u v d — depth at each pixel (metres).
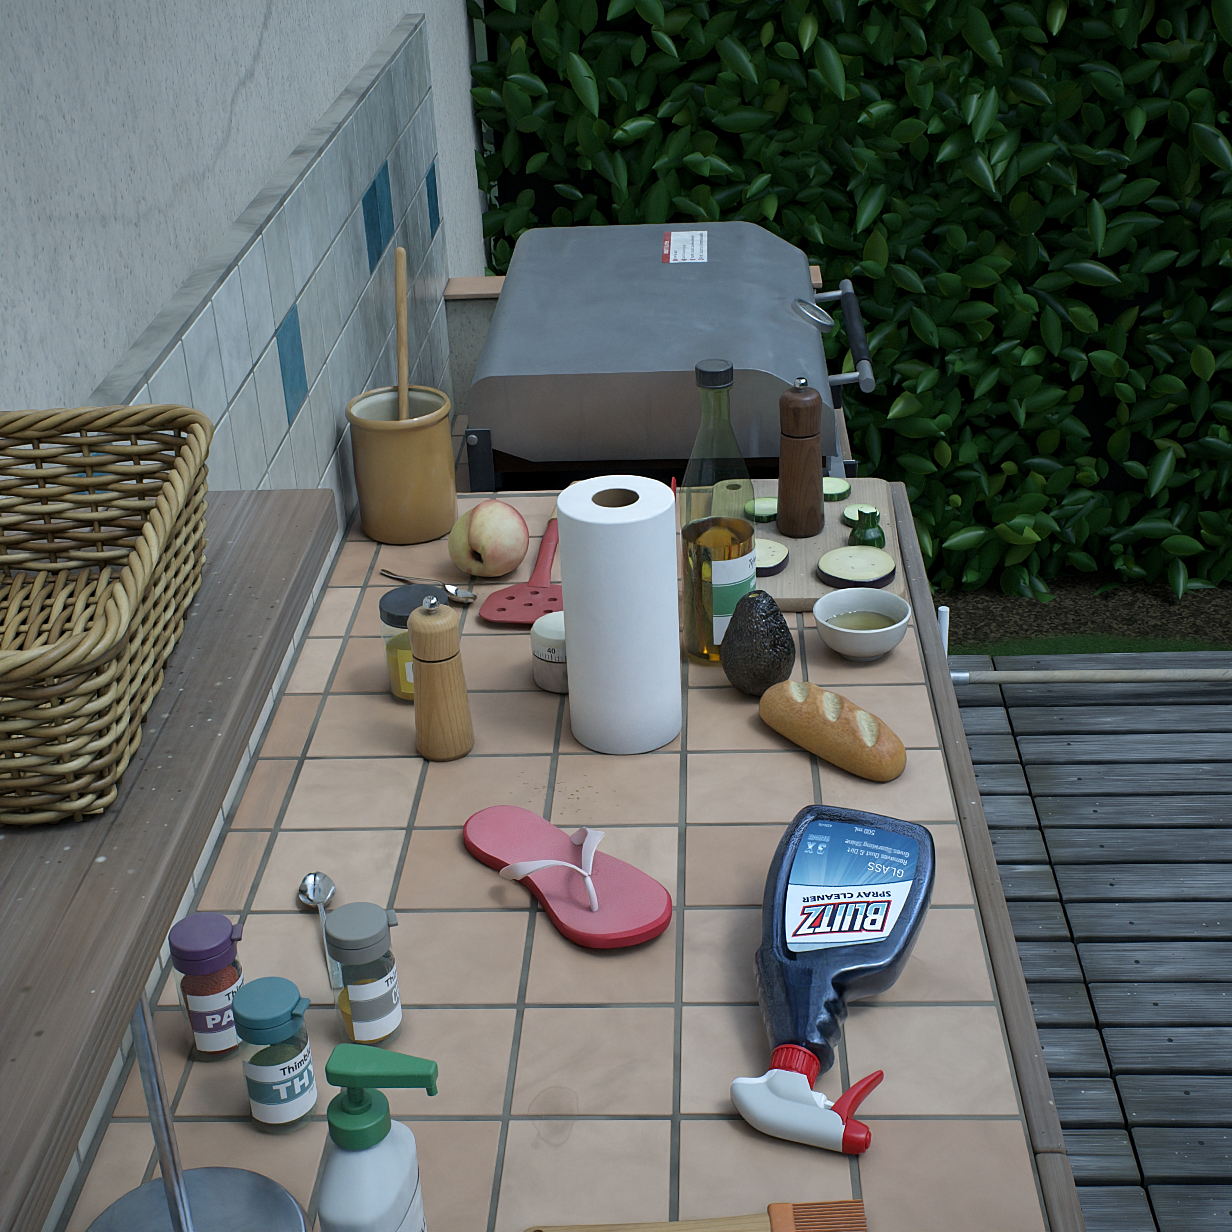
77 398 1.281
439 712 1.580
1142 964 2.714
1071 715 3.348
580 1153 1.175
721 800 1.528
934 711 1.643
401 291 1.998
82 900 0.661
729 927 1.376
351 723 1.669
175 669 0.812
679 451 2.168
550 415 2.154
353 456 1.989
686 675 1.722
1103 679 3.357
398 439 1.943
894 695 1.668
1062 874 2.921
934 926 1.366
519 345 2.224
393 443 1.945
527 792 1.554
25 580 0.888
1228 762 3.204
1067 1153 2.386
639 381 2.129
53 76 1.249
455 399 2.895
